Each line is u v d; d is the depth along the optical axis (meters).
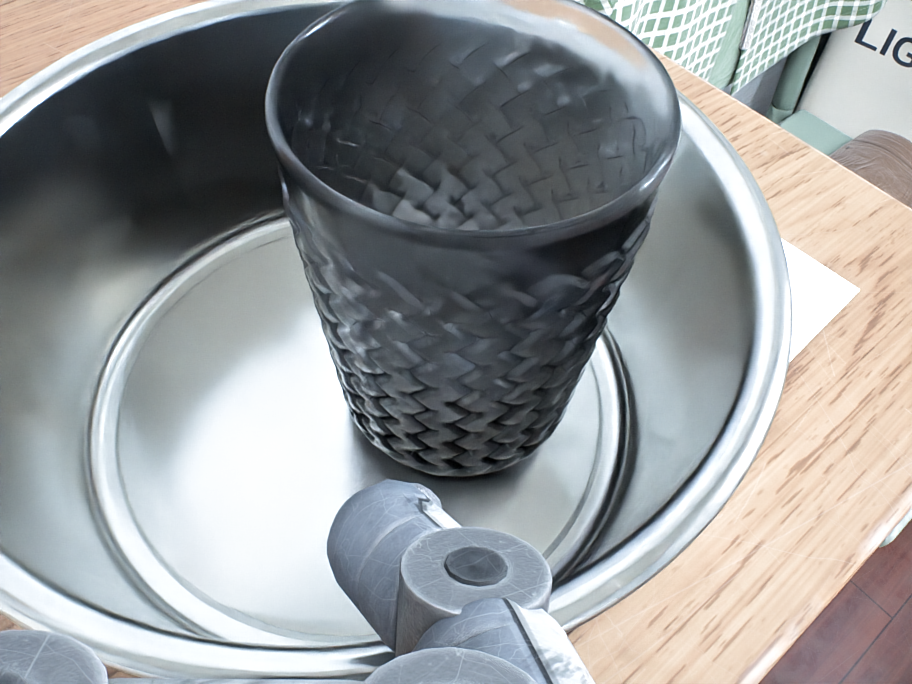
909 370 0.248
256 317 0.247
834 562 0.209
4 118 0.189
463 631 0.081
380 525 0.102
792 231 0.284
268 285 0.255
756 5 0.725
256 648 0.117
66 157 0.207
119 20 0.352
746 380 0.150
